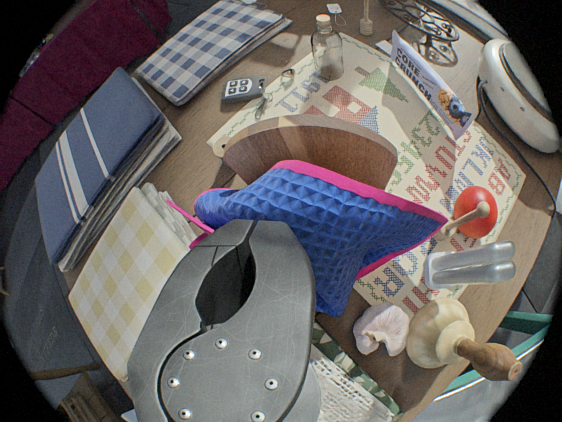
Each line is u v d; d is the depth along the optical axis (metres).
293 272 0.110
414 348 0.224
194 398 0.066
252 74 0.359
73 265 0.356
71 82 1.423
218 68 0.360
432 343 0.196
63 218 0.320
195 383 0.070
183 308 0.095
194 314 0.093
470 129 0.269
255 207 0.166
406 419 0.211
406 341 0.235
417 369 0.226
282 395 0.068
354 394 0.204
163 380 0.070
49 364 1.241
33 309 1.390
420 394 0.216
